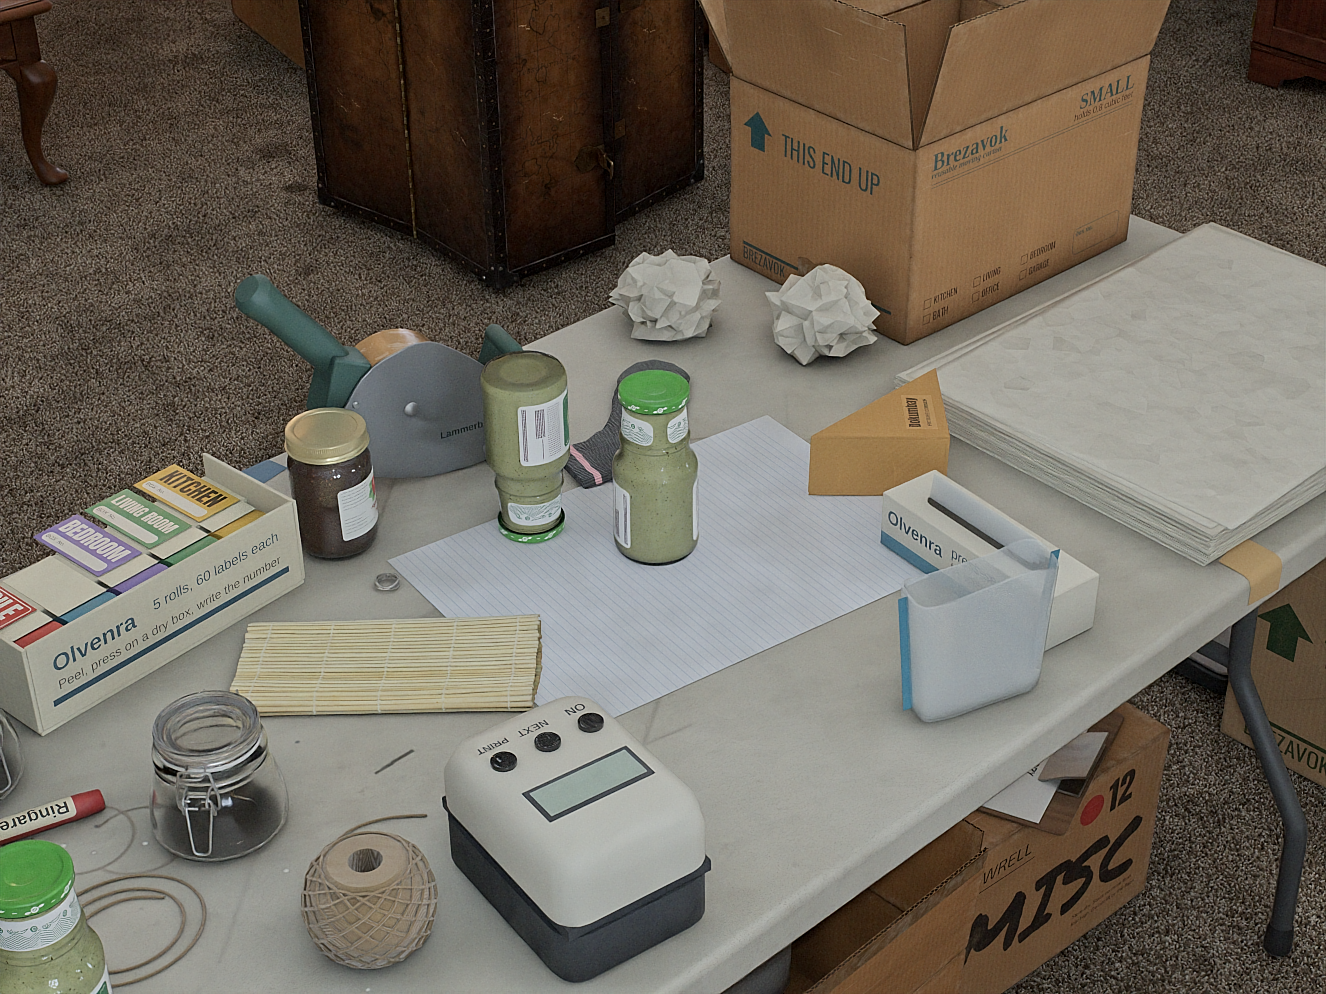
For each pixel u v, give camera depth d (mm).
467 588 1834
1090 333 2131
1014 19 2031
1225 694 2885
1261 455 1937
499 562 1866
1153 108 4552
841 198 2170
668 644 1765
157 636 1731
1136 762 2409
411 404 1924
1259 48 4612
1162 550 1873
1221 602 1814
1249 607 1853
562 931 1420
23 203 4215
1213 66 4747
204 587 1752
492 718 1687
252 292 1814
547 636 1776
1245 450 1944
